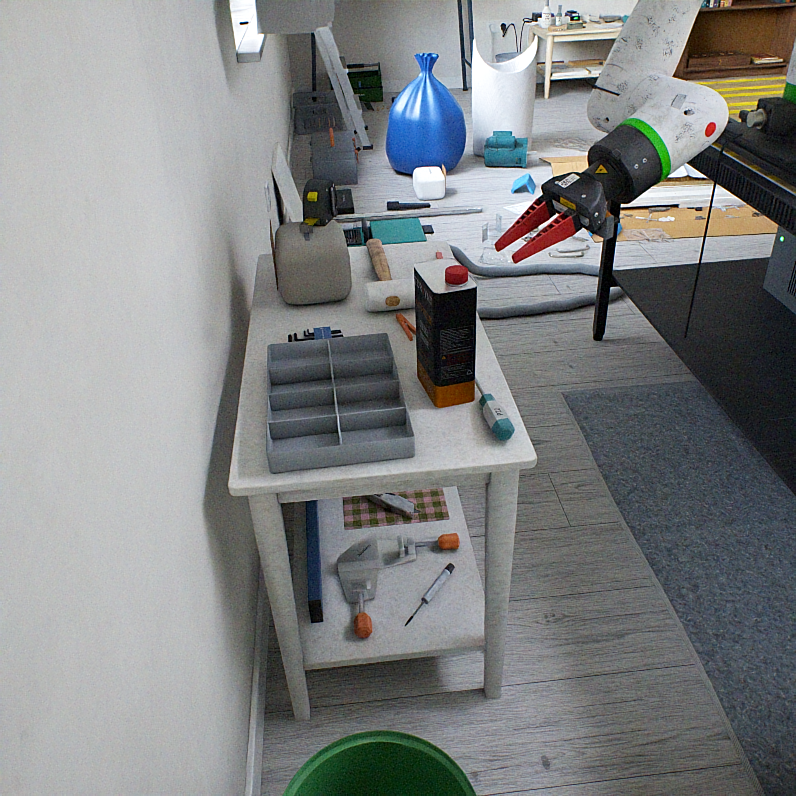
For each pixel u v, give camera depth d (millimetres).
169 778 754
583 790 1212
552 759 1257
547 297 2679
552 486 1831
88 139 678
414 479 1065
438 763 974
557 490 1818
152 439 804
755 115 1373
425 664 1422
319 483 1012
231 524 1249
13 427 476
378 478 1017
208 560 1038
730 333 1959
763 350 1882
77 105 656
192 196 1161
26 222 525
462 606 1355
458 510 1567
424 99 3676
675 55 1151
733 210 3299
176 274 996
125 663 651
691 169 3417
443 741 1291
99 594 603
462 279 1043
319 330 1336
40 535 502
